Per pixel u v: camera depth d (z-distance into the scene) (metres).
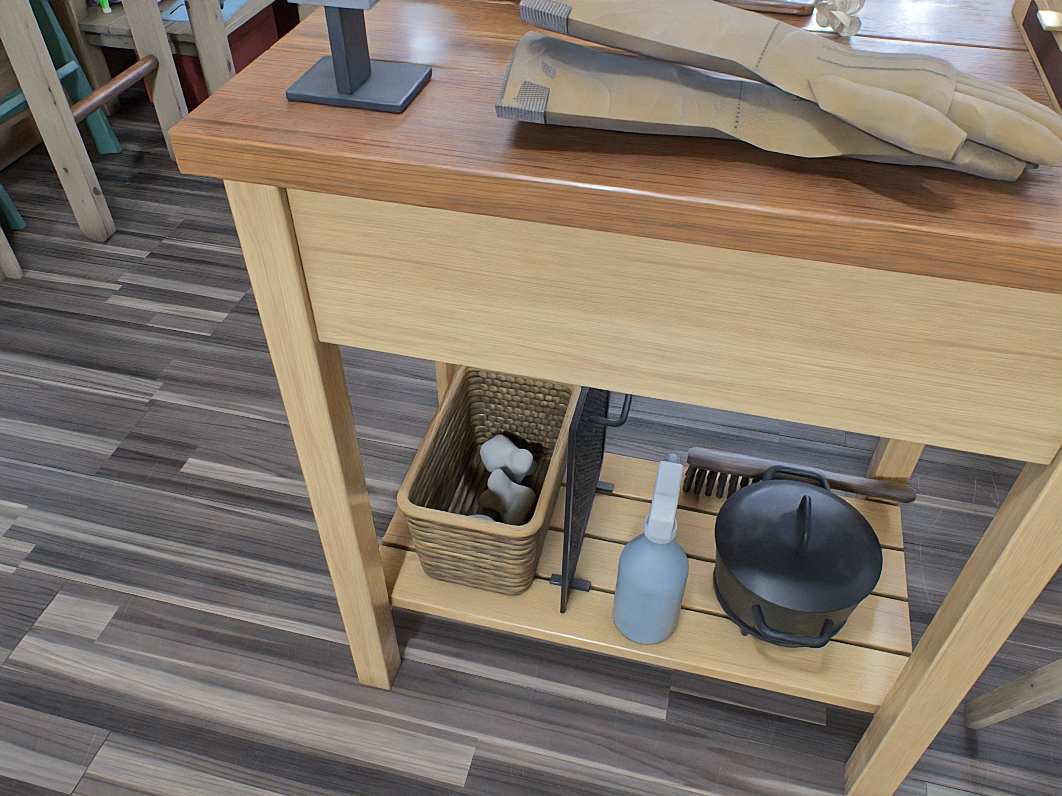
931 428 0.638
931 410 0.626
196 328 1.705
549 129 0.593
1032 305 0.551
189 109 2.426
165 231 1.963
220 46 2.179
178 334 1.690
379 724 1.109
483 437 1.246
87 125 2.178
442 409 1.101
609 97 0.547
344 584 0.983
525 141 0.580
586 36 0.546
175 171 2.166
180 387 1.578
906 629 1.044
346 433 0.835
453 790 1.048
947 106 0.502
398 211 0.623
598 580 1.094
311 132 0.589
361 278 0.676
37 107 1.712
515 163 0.558
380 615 1.043
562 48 0.592
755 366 0.639
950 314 0.570
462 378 1.156
